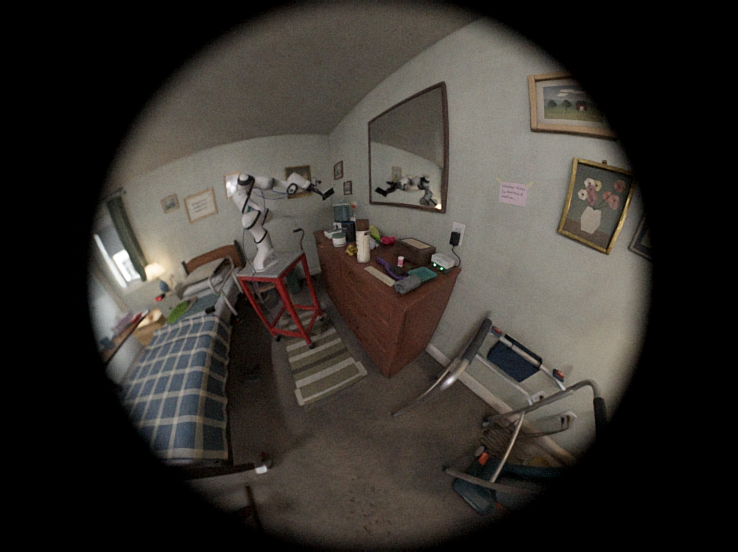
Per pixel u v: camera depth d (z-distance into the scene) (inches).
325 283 64.17
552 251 9.79
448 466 10.46
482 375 24.25
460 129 14.21
